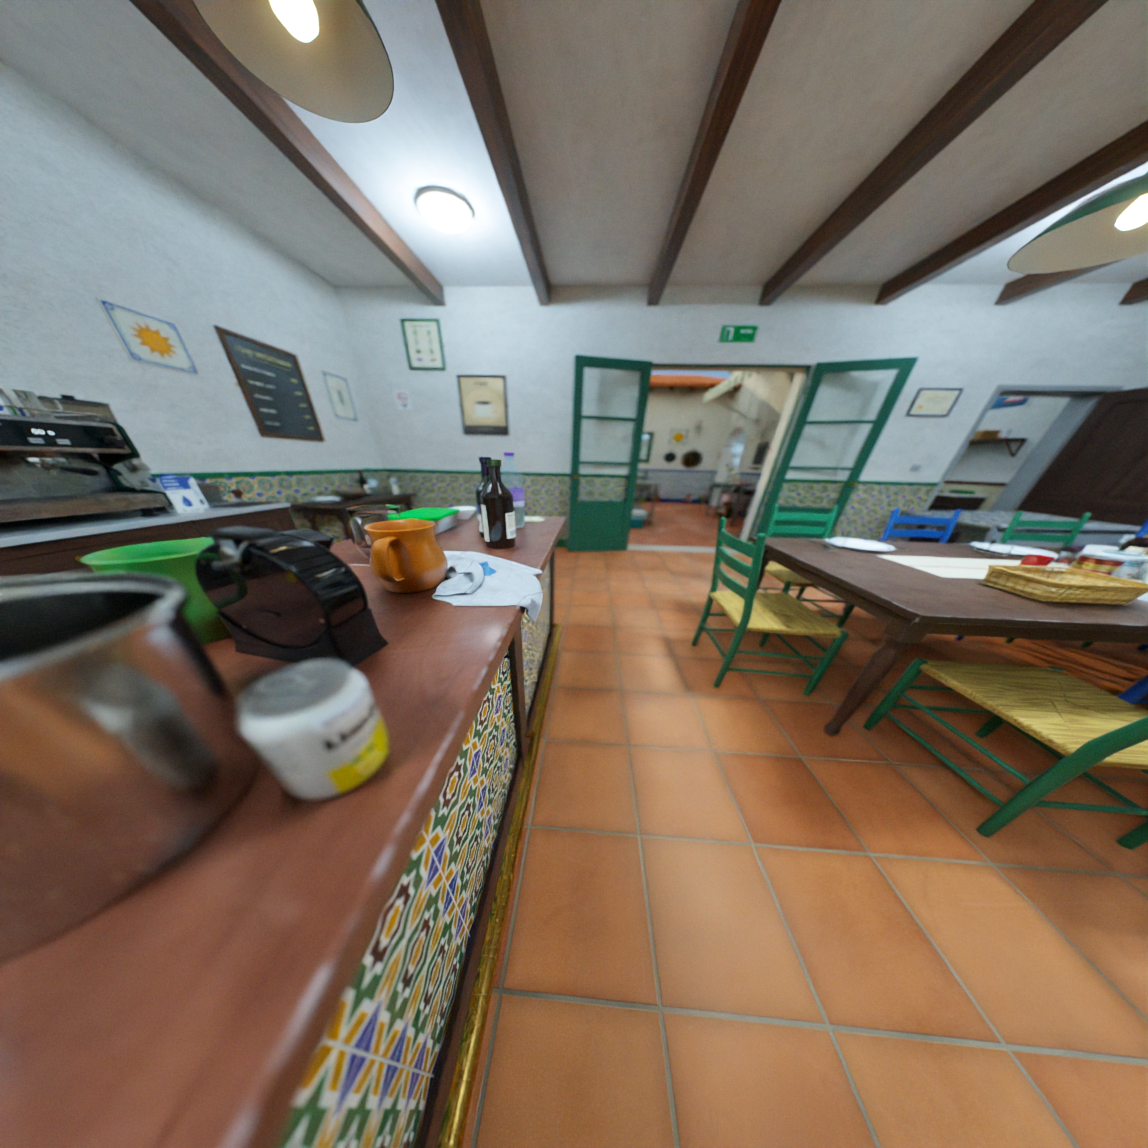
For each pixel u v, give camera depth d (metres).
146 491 1.291
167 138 1.459
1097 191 1.619
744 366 2.823
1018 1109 0.501
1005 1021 0.581
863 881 0.774
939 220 1.829
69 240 1.355
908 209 1.758
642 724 1.227
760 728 1.221
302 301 2.418
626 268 2.346
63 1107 0.115
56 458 1.056
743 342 2.707
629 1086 0.512
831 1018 0.580
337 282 2.624
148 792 0.168
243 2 0.494
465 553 0.758
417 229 1.999
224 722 0.211
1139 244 0.861
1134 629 0.820
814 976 0.628
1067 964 0.651
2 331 1.219
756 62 1.033
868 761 1.094
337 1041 0.247
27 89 1.235
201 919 0.163
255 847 0.193
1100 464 2.742
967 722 1.275
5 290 1.219
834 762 1.087
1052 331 2.547
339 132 1.414
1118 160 1.355
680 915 0.708
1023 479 3.229
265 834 0.200
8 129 1.202
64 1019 0.133
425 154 1.506
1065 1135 0.482
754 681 1.489
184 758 0.182
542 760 1.069
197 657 0.197
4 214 1.206
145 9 0.941
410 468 3.439
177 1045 0.128
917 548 1.565
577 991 0.603
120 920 0.162
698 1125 0.483
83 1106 0.116
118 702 0.152
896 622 0.950
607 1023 0.569
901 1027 0.572
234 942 0.155
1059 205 1.551
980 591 1.017
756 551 1.101
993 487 3.593
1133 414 2.589
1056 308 2.479
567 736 1.165
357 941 0.166
